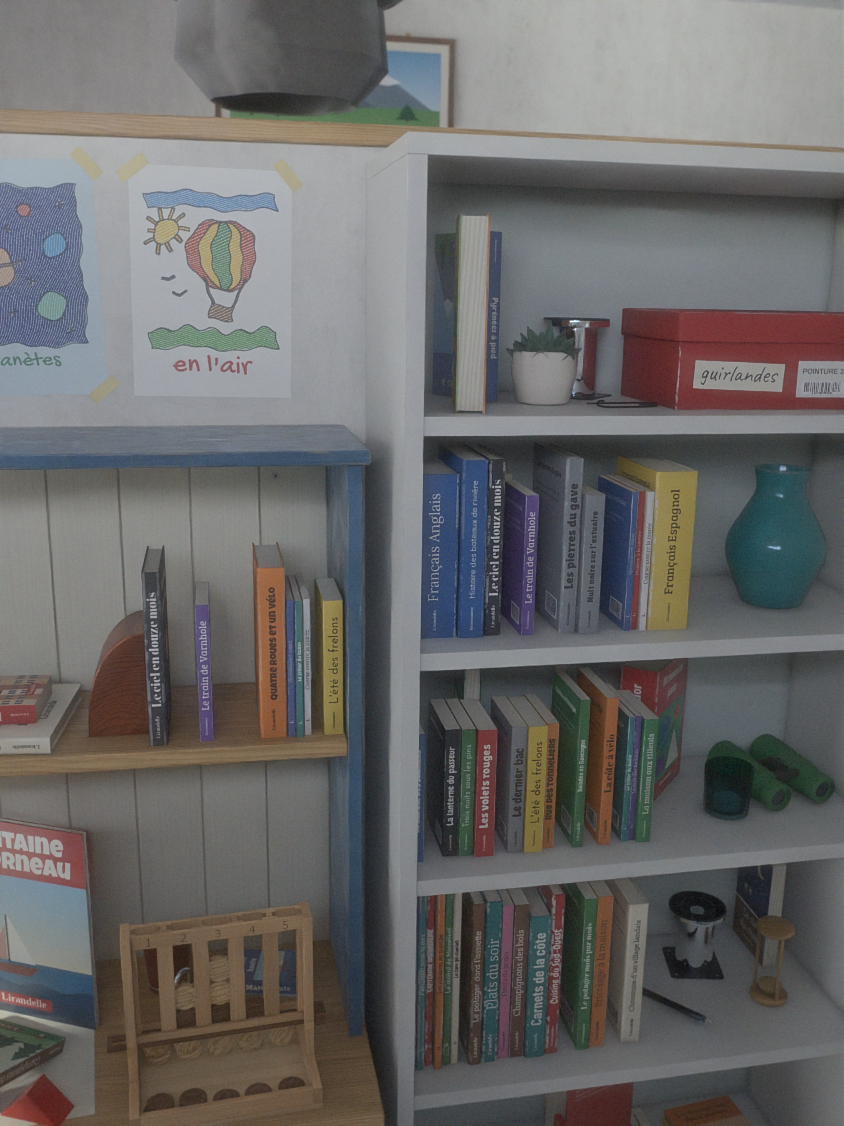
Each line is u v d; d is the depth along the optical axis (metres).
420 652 1.308
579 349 1.377
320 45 2.322
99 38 5.045
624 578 1.397
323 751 1.387
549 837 1.461
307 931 1.370
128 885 1.630
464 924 1.515
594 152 1.194
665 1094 1.926
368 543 1.548
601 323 1.450
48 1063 1.430
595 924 1.504
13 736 1.326
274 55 2.302
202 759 1.359
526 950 1.495
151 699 1.345
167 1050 1.435
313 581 1.571
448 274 1.438
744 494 1.671
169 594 1.536
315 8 2.308
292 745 1.377
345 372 1.527
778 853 1.473
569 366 1.366
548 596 1.431
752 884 1.777
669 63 5.573
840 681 1.622
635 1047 1.558
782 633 1.405
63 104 5.084
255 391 1.509
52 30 5.000
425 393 1.511
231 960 1.365
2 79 5.009
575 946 1.540
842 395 1.392
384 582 1.411
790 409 1.383
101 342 1.454
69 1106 1.350
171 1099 1.341
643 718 1.445
